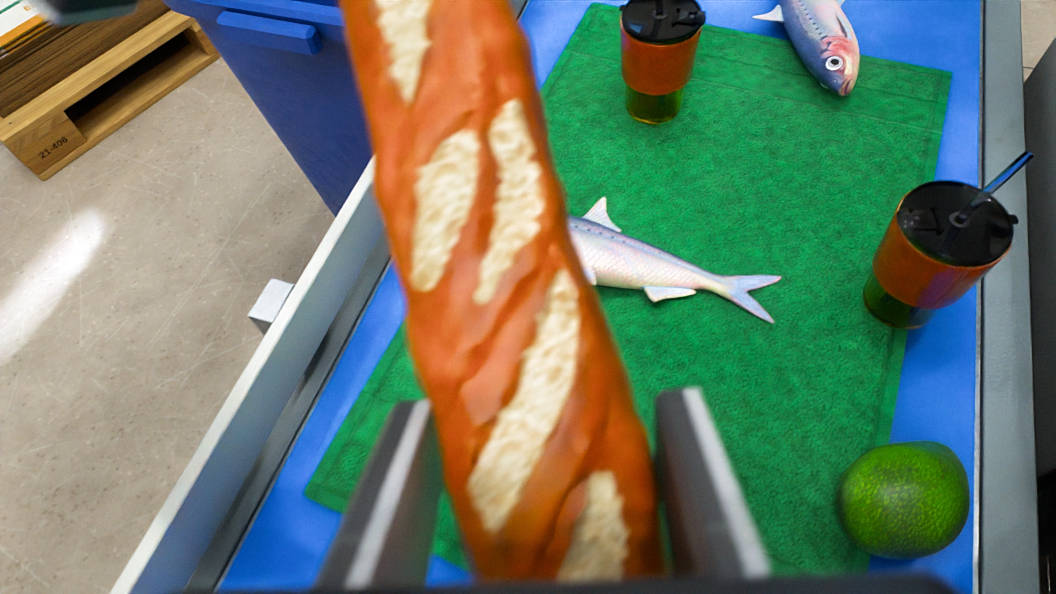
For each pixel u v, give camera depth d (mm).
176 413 1337
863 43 602
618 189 532
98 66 1705
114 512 1241
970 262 371
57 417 1353
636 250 475
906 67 577
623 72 536
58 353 1433
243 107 1794
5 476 1295
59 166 1717
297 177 1645
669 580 79
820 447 413
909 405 426
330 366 480
